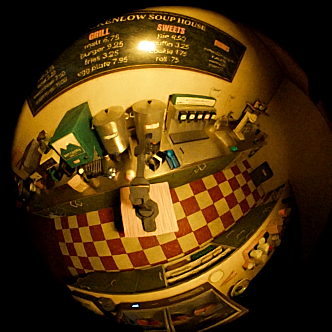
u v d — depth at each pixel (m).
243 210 1.910
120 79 0.572
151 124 0.735
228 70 0.703
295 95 0.569
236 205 1.948
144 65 0.526
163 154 0.992
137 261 1.186
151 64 0.537
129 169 0.991
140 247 1.331
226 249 1.029
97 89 0.536
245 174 2.403
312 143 0.598
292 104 0.775
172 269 0.995
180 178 1.455
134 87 0.707
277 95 1.034
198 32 0.261
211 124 1.582
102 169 0.884
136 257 1.222
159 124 0.785
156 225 0.795
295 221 1.068
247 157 2.527
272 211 0.994
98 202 1.089
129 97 0.780
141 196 0.469
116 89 0.641
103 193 0.910
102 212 1.470
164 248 1.391
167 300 0.356
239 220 1.675
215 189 2.056
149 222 0.752
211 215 1.784
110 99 0.698
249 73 0.730
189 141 1.263
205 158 1.195
